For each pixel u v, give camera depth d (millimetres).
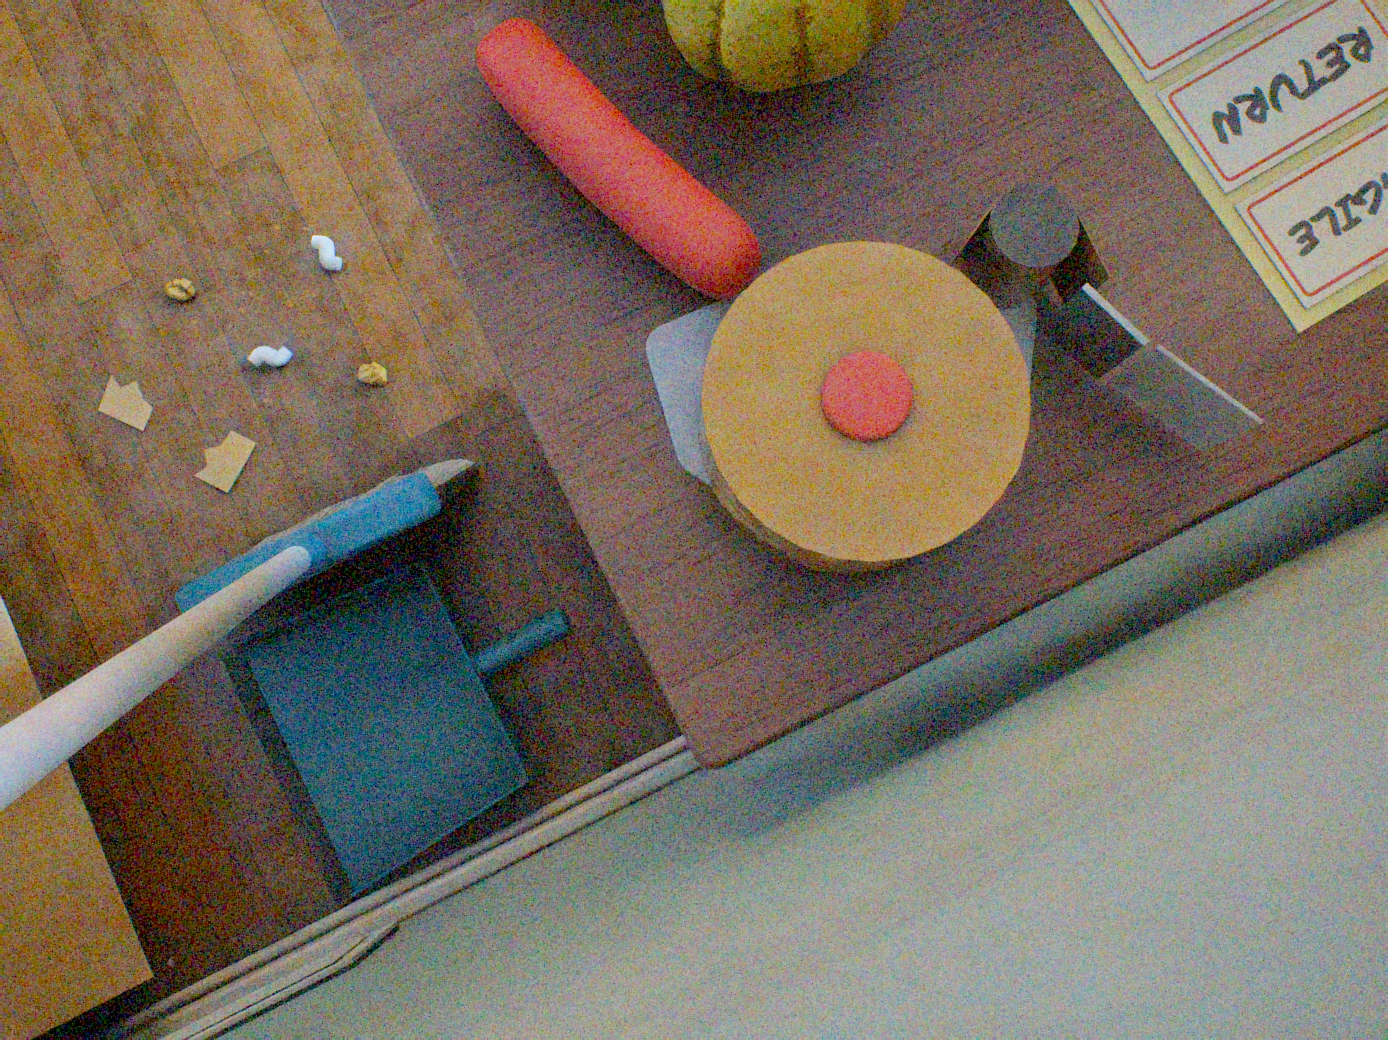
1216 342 526
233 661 1219
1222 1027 160
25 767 416
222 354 1269
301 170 1299
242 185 1297
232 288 1280
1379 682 283
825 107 543
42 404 1261
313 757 1204
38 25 1325
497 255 533
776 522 460
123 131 1306
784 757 819
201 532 1240
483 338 1271
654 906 483
